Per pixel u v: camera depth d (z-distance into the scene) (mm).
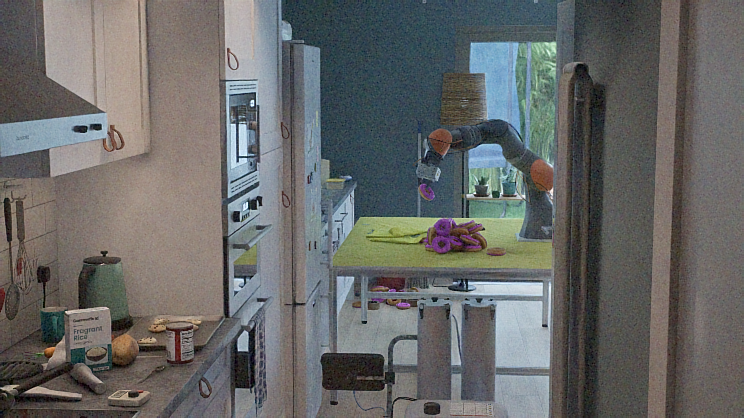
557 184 3460
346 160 8753
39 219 3410
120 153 3179
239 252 3720
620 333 2854
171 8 3448
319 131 5283
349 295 8205
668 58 1597
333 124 8723
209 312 3564
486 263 5556
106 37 3041
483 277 5448
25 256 3300
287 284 4836
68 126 2237
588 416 3472
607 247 3093
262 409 4226
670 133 1583
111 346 2923
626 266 2768
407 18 8578
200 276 3551
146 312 3579
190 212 3526
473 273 5449
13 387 2735
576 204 3376
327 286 6359
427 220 7191
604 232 3154
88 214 3551
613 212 2989
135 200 3534
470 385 4671
